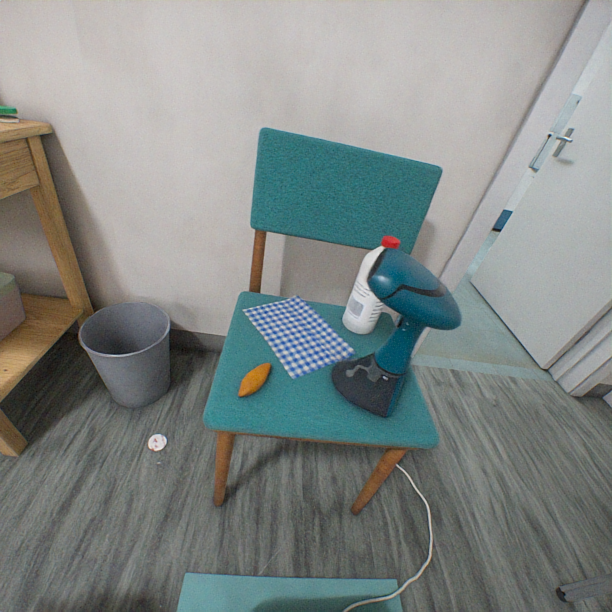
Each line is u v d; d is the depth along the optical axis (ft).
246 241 2.866
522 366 4.871
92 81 2.046
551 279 4.972
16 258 2.954
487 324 5.758
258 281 2.541
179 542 2.205
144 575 2.007
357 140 2.318
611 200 4.139
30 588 1.815
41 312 2.947
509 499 2.970
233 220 2.731
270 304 2.410
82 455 2.548
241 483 2.640
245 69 2.027
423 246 2.907
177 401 3.170
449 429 3.559
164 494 2.446
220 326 3.565
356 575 2.248
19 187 2.102
